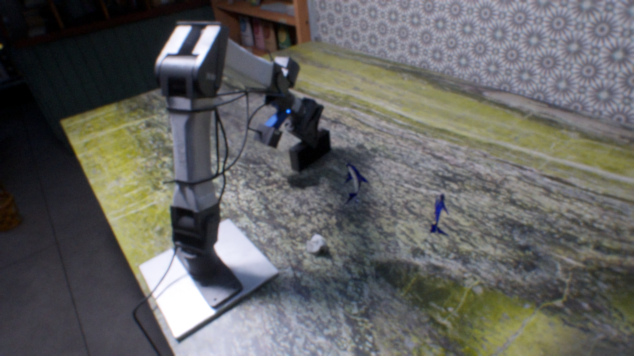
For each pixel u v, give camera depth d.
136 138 1.282
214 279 0.716
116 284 1.858
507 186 0.893
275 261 0.769
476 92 1.330
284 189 0.966
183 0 3.047
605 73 1.061
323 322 0.645
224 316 0.672
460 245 0.757
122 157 1.183
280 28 2.788
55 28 2.652
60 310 1.756
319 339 0.620
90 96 2.898
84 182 2.661
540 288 0.658
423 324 0.624
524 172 0.931
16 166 2.952
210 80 0.605
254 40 3.357
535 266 0.697
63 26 2.576
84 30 2.652
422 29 1.489
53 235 2.212
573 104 1.165
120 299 1.779
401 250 0.761
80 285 1.873
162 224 0.897
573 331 0.588
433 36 1.463
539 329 0.597
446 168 0.975
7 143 3.318
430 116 1.214
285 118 0.933
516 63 1.252
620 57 1.016
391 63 1.646
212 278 0.718
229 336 0.639
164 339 1.584
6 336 1.662
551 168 0.934
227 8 2.897
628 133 1.030
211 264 0.716
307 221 0.859
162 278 0.716
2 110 4.016
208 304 0.670
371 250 0.769
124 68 2.966
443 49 1.452
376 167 1.008
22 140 3.338
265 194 0.956
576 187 0.867
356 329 0.628
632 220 0.767
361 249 0.774
